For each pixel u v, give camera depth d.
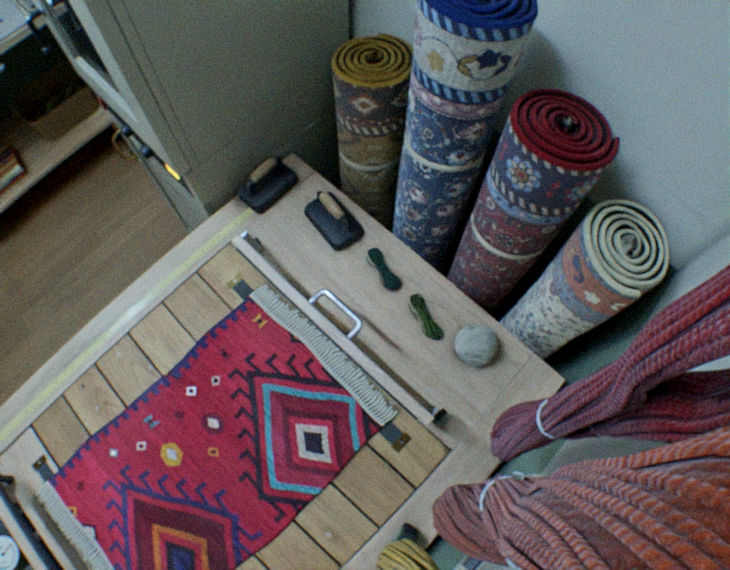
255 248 0.976
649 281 0.658
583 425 0.304
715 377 0.233
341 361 0.940
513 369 0.943
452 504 0.410
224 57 0.789
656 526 0.100
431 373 0.935
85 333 0.939
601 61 0.648
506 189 0.707
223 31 0.744
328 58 1.018
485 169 1.064
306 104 1.082
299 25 0.873
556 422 0.336
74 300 1.798
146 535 0.779
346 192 1.171
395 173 1.092
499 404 0.913
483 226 0.836
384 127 0.912
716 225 0.687
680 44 0.533
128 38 0.612
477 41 0.552
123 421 0.865
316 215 1.037
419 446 0.876
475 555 0.321
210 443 0.859
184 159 0.898
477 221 0.856
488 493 0.322
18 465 0.814
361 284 1.008
